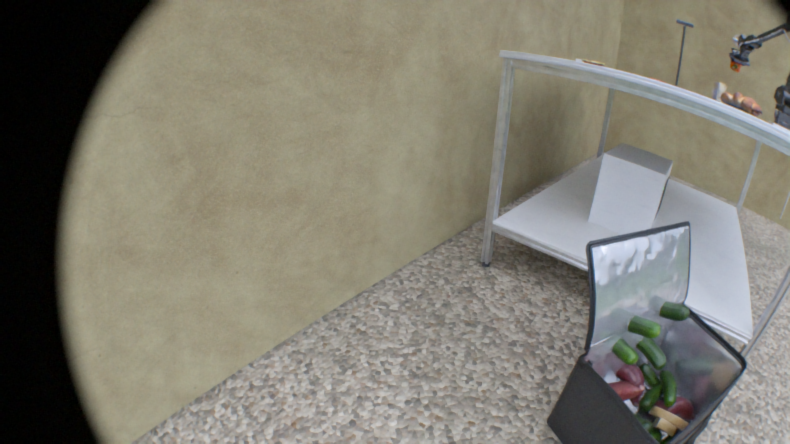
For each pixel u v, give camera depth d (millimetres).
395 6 912
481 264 1577
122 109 435
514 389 1037
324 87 871
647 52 2727
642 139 3185
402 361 1098
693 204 1882
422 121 1261
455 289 1420
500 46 1433
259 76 696
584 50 2215
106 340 542
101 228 482
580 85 2387
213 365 877
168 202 626
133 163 510
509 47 1490
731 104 1058
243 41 611
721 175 2806
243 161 767
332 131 965
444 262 1569
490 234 1466
